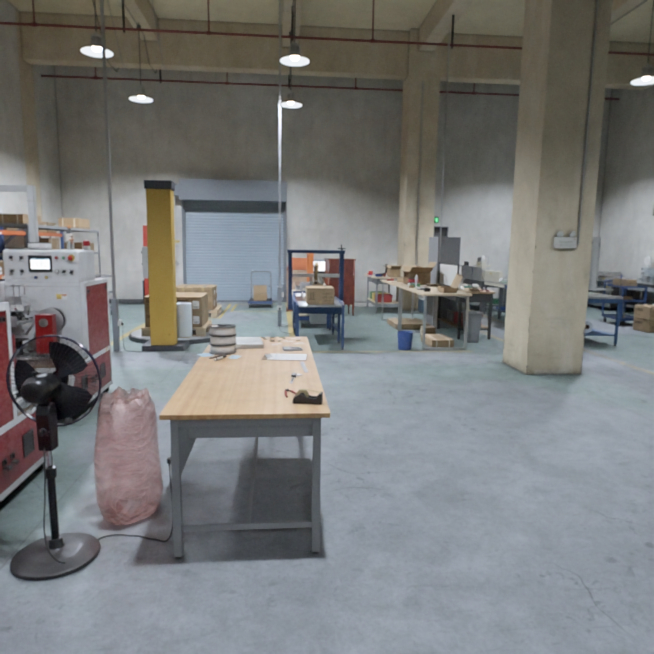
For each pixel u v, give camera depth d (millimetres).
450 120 14816
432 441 4353
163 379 6229
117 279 14654
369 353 7925
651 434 4593
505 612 2317
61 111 13919
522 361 6816
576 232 6509
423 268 9757
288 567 2619
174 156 14322
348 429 4611
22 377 2647
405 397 5622
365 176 14834
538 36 6404
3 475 3084
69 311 4864
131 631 2172
